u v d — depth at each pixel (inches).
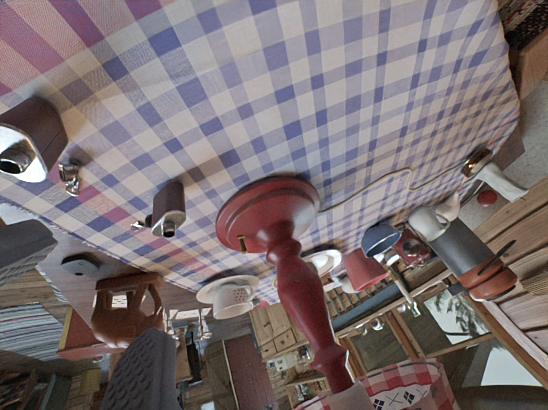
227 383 161.33
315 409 8.29
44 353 84.63
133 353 2.58
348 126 9.04
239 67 5.87
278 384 196.84
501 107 11.95
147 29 4.38
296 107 7.53
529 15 15.92
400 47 6.83
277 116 7.56
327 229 16.01
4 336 61.39
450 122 11.31
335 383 6.53
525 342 29.33
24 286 46.95
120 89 5.13
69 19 3.73
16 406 103.16
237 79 6.12
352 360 64.49
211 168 8.29
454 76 8.66
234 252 13.77
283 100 7.16
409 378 7.41
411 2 5.69
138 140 6.40
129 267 11.22
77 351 53.92
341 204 13.54
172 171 7.74
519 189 15.94
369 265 20.41
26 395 92.89
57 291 49.09
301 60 6.28
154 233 7.36
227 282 16.53
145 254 10.81
